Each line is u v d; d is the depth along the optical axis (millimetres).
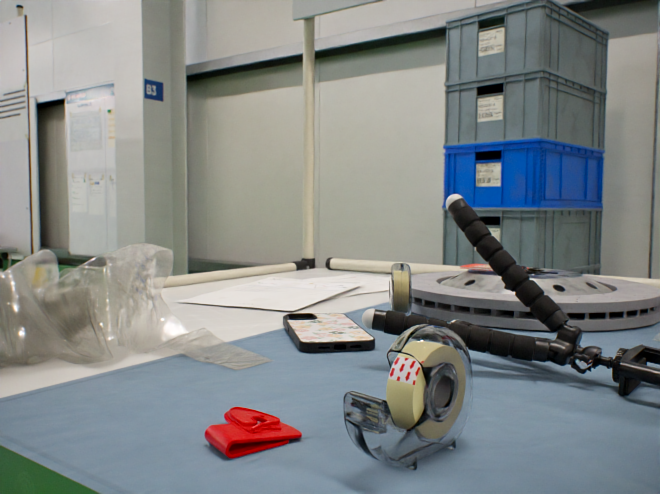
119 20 3879
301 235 3745
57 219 5380
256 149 3931
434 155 3187
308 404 446
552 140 2085
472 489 312
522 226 2087
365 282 1098
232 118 4045
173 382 500
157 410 431
